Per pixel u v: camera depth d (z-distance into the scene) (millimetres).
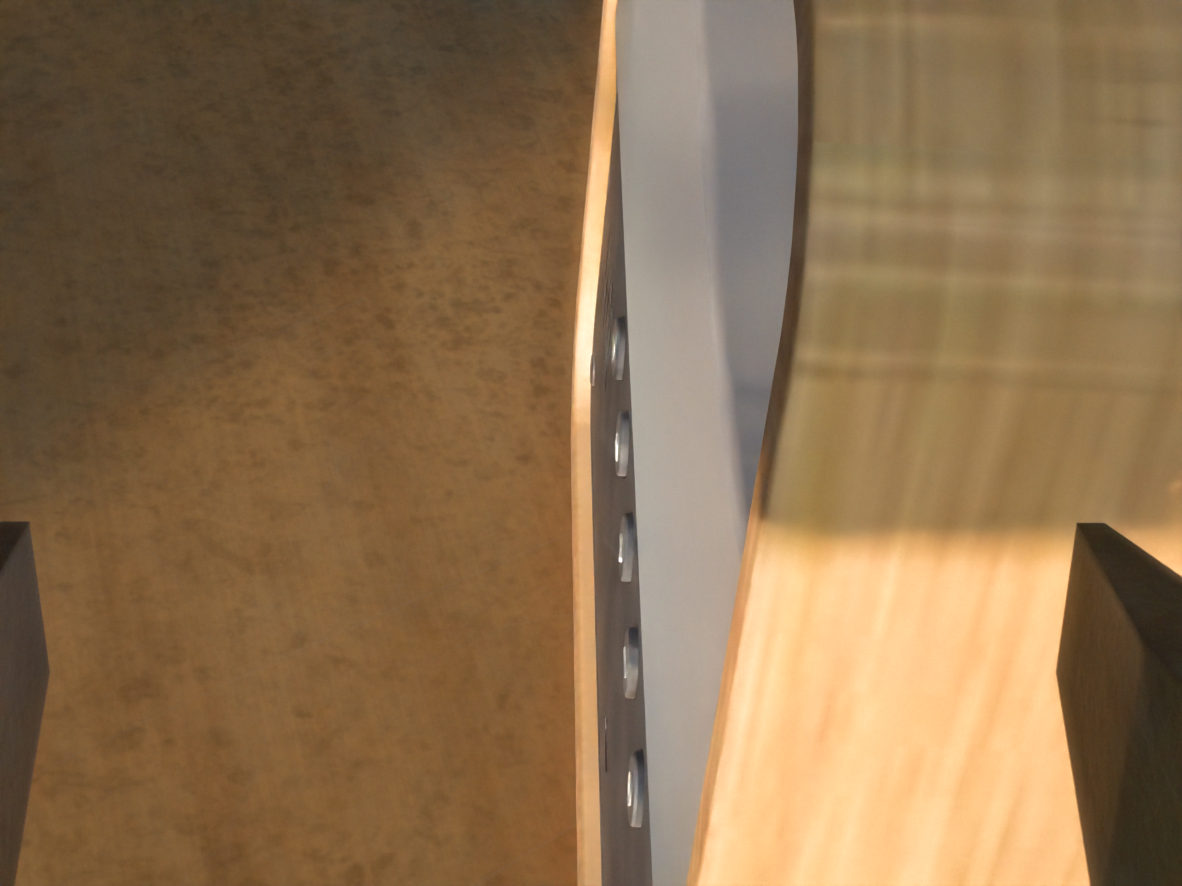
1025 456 156
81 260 433
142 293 428
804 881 189
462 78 485
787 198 220
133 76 477
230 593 375
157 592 374
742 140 225
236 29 492
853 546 161
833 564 163
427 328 426
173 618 370
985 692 173
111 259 434
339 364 417
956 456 156
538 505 395
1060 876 189
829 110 145
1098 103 147
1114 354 150
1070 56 147
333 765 351
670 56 262
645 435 274
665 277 257
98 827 340
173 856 337
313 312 427
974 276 147
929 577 164
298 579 379
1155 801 111
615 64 366
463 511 393
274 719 357
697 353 220
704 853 186
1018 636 168
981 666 171
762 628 167
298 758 352
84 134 461
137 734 353
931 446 155
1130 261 147
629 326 305
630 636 288
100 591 373
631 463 310
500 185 459
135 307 425
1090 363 150
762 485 160
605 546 352
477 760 354
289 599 375
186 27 491
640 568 273
